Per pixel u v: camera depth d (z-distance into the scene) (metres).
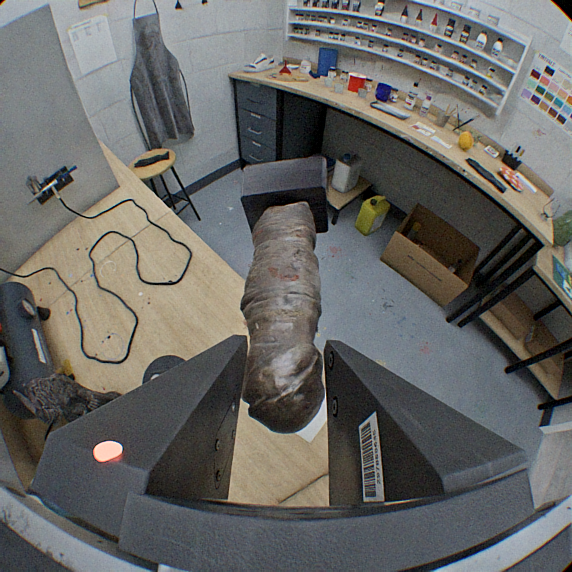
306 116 1.577
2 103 0.232
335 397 0.088
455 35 0.647
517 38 0.397
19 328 0.308
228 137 1.798
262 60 1.271
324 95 1.066
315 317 0.134
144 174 1.204
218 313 0.470
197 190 1.963
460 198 1.332
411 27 0.729
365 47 0.995
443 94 0.962
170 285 0.497
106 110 0.986
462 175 0.844
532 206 0.735
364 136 1.579
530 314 1.132
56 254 0.539
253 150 1.803
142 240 0.556
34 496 0.122
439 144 0.878
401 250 1.457
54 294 0.479
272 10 1.081
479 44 0.569
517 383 1.200
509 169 0.879
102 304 0.471
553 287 0.724
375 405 0.051
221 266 0.521
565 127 0.524
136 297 0.482
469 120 0.877
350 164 1.509
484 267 1.469
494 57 0.564
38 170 0.420
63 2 0.347
